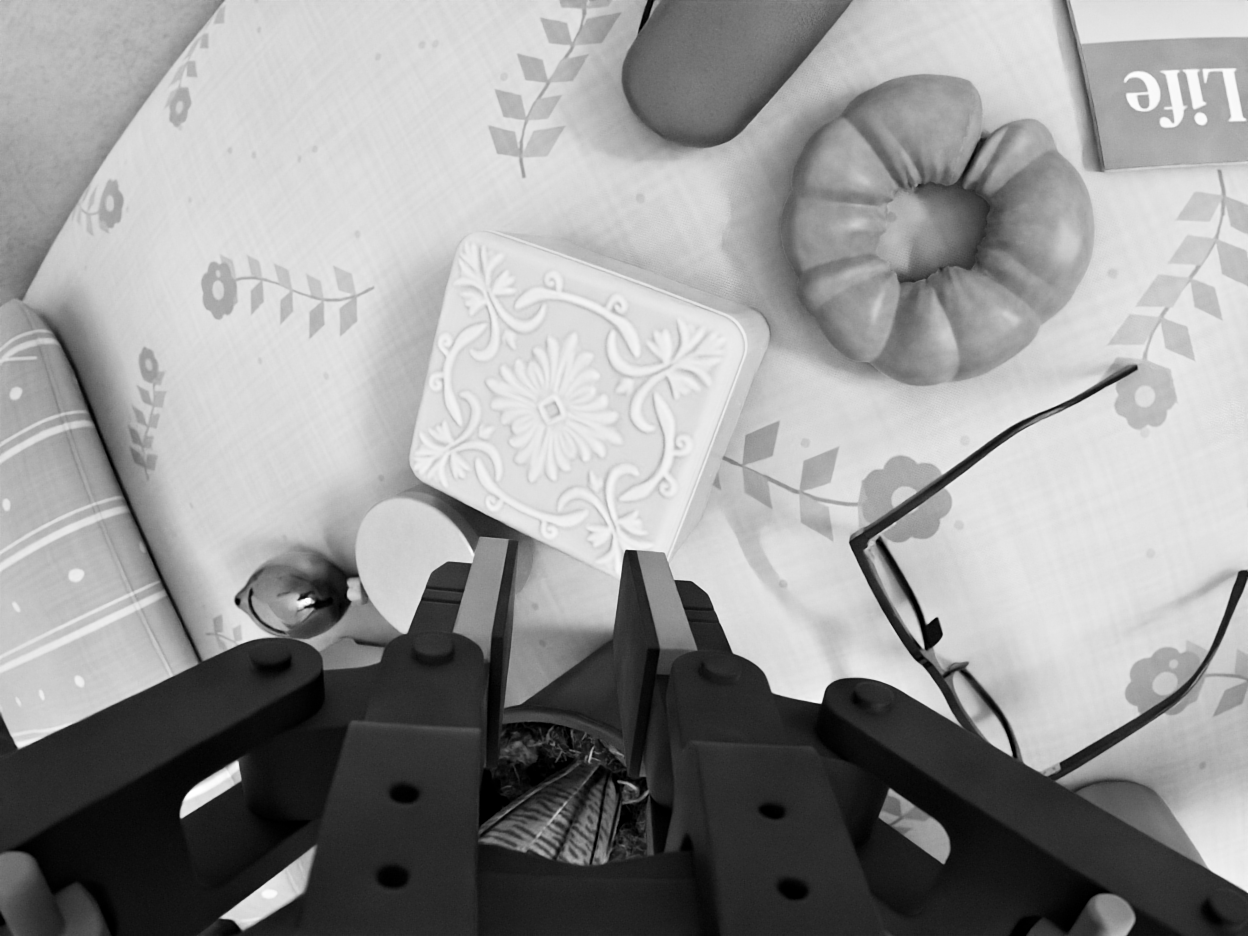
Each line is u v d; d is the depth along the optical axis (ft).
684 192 1.020
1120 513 0.900
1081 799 0.214
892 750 0.242
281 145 1.265
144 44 1.497
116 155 1.488
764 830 0.177
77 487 1.495
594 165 1.057
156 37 1.502
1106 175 0.801
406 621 1.191
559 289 0.885
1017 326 0.810
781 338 1.024
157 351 1.550
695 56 0.834
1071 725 0.993
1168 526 0.877
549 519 0.974
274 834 0.236
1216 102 0.697
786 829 0.178
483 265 0.913
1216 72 0.685
